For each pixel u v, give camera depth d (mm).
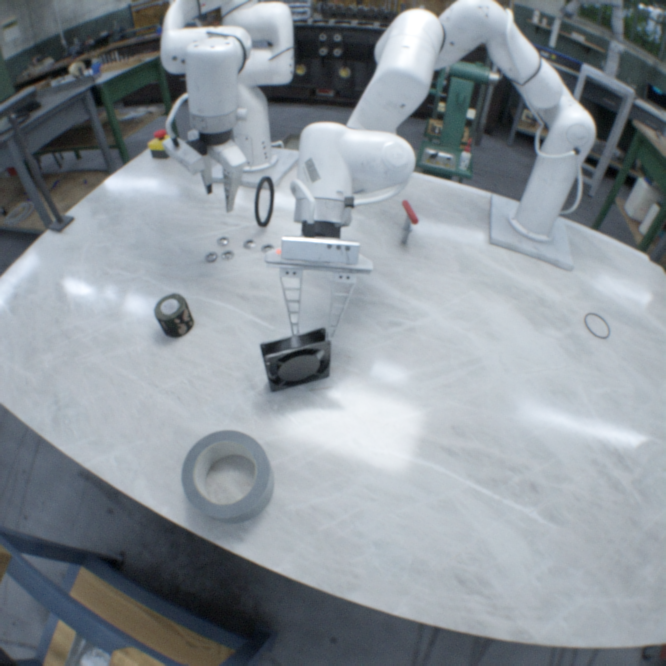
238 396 529
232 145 508
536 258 708
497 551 391
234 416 510
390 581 380
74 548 801
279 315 616
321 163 410
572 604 334
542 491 430
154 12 2943
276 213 792
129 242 754
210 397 528
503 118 2984
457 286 653
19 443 1208
